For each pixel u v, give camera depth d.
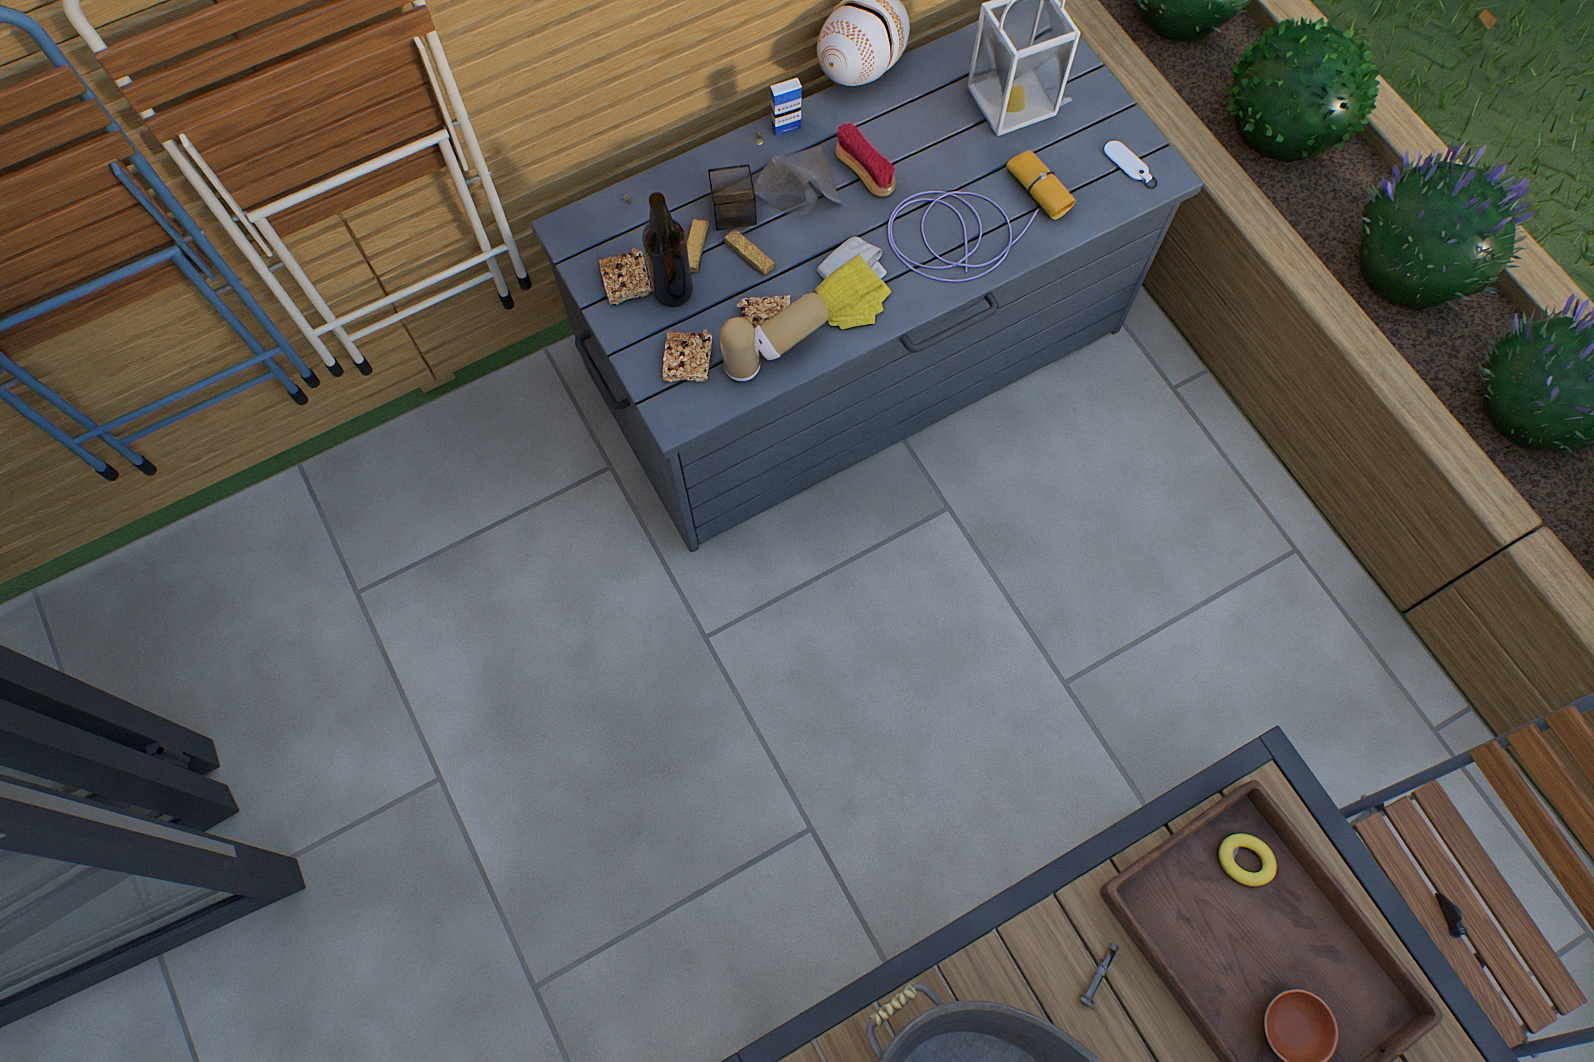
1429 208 2.180
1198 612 2.504
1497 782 1.735
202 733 2.417
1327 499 2.543
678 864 2.320
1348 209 2.449
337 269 2.197
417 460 2.638
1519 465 2.236
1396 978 1.525
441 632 2.493
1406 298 2.303
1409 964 1.554
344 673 2.462
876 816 2.352
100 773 1.905
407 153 1.945
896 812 2.355
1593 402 2.088
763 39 2.269
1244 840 1.588
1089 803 2.360
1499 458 2.242
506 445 2.651
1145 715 2.425
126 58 1.556
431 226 2.228
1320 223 2.436
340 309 2.292
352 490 2.612
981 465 2.630
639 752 2.400
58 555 2.487
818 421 2.306
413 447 2.650
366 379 2.529
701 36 2.169
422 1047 2.201
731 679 2.455
